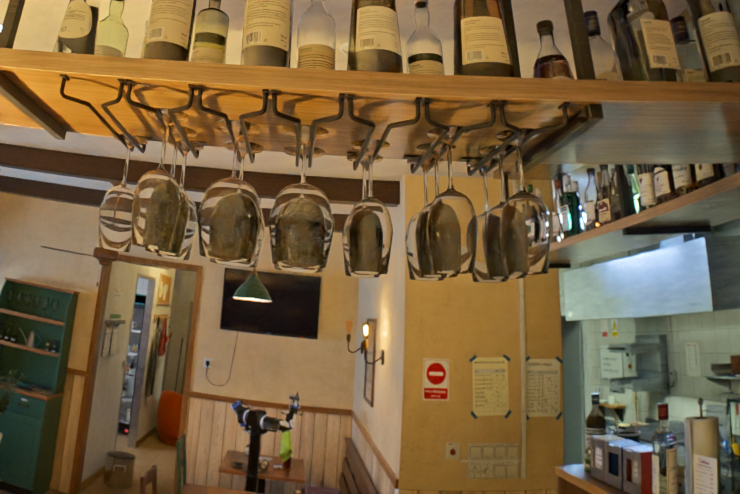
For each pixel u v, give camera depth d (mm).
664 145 888
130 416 7289
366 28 867
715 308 3073
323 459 4516
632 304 4102
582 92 746
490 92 768
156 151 3440
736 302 3053
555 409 2553
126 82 879
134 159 3718
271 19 894
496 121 849
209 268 5466
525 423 2540
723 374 3512
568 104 753
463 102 792
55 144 3666
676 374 4312
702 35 806
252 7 917
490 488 2431
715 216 1456
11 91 950
